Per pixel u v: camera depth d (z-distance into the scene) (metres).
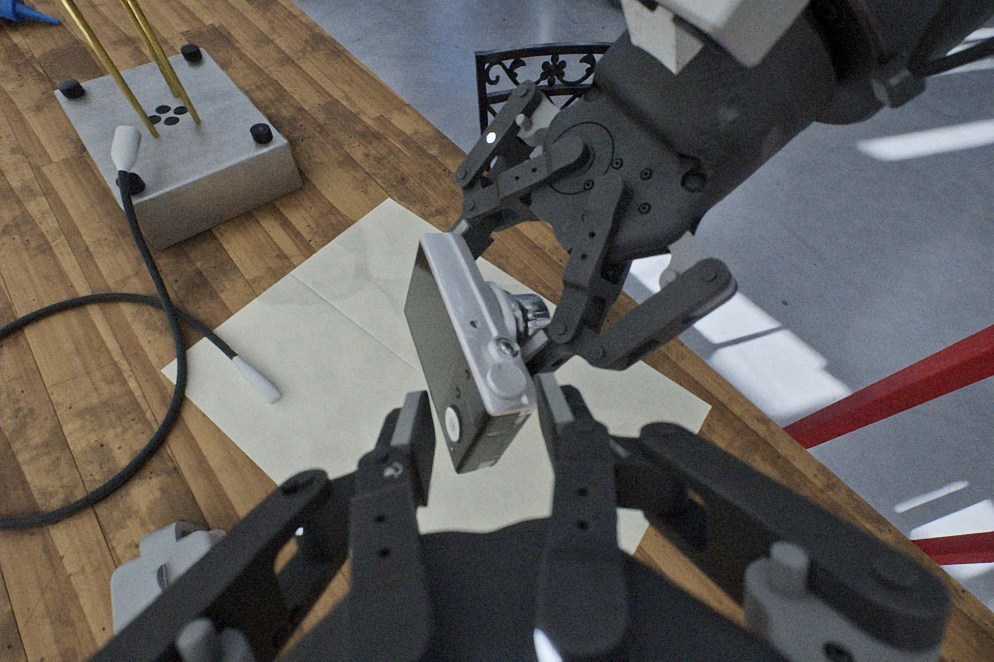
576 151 0.181
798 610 0.071
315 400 0.284
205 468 0.260
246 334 0.305
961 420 1.263
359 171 0.393
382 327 0.314
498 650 0.065
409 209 0.374
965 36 0.137
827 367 1.325
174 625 0.076
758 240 1.573
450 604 0.073
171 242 0.337
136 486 0.253
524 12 2.295
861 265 1.542
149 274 0.325
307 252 0.344
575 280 0.178
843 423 0.615
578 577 0.065
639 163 0.174
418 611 0.063
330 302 0.322
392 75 1.941
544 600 0.062
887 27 0.123
